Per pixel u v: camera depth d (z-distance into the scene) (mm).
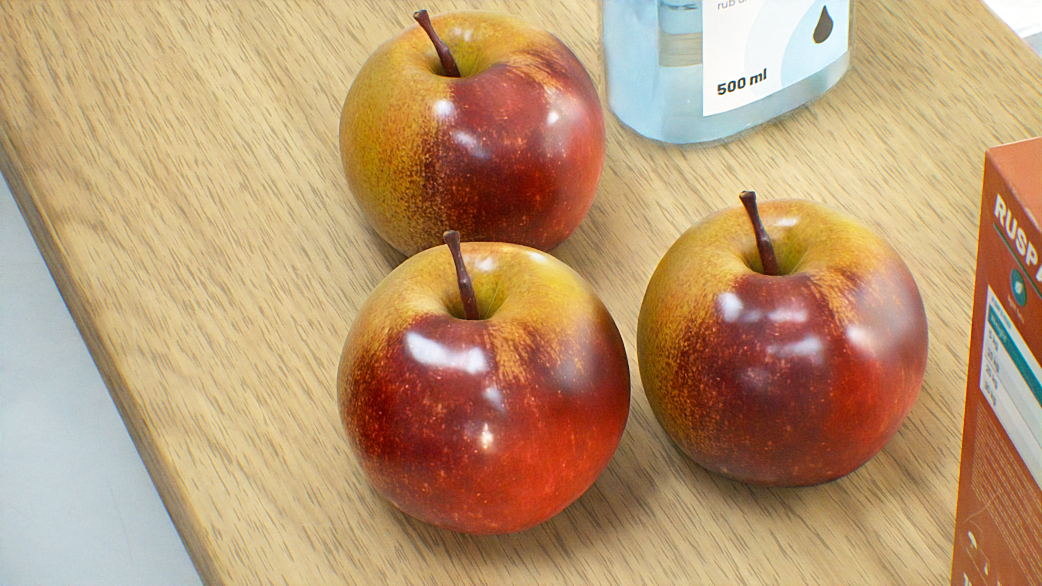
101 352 858
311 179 896
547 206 824
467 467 735
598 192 884
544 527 777
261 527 782
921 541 766
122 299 857
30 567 1269
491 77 819
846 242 758
